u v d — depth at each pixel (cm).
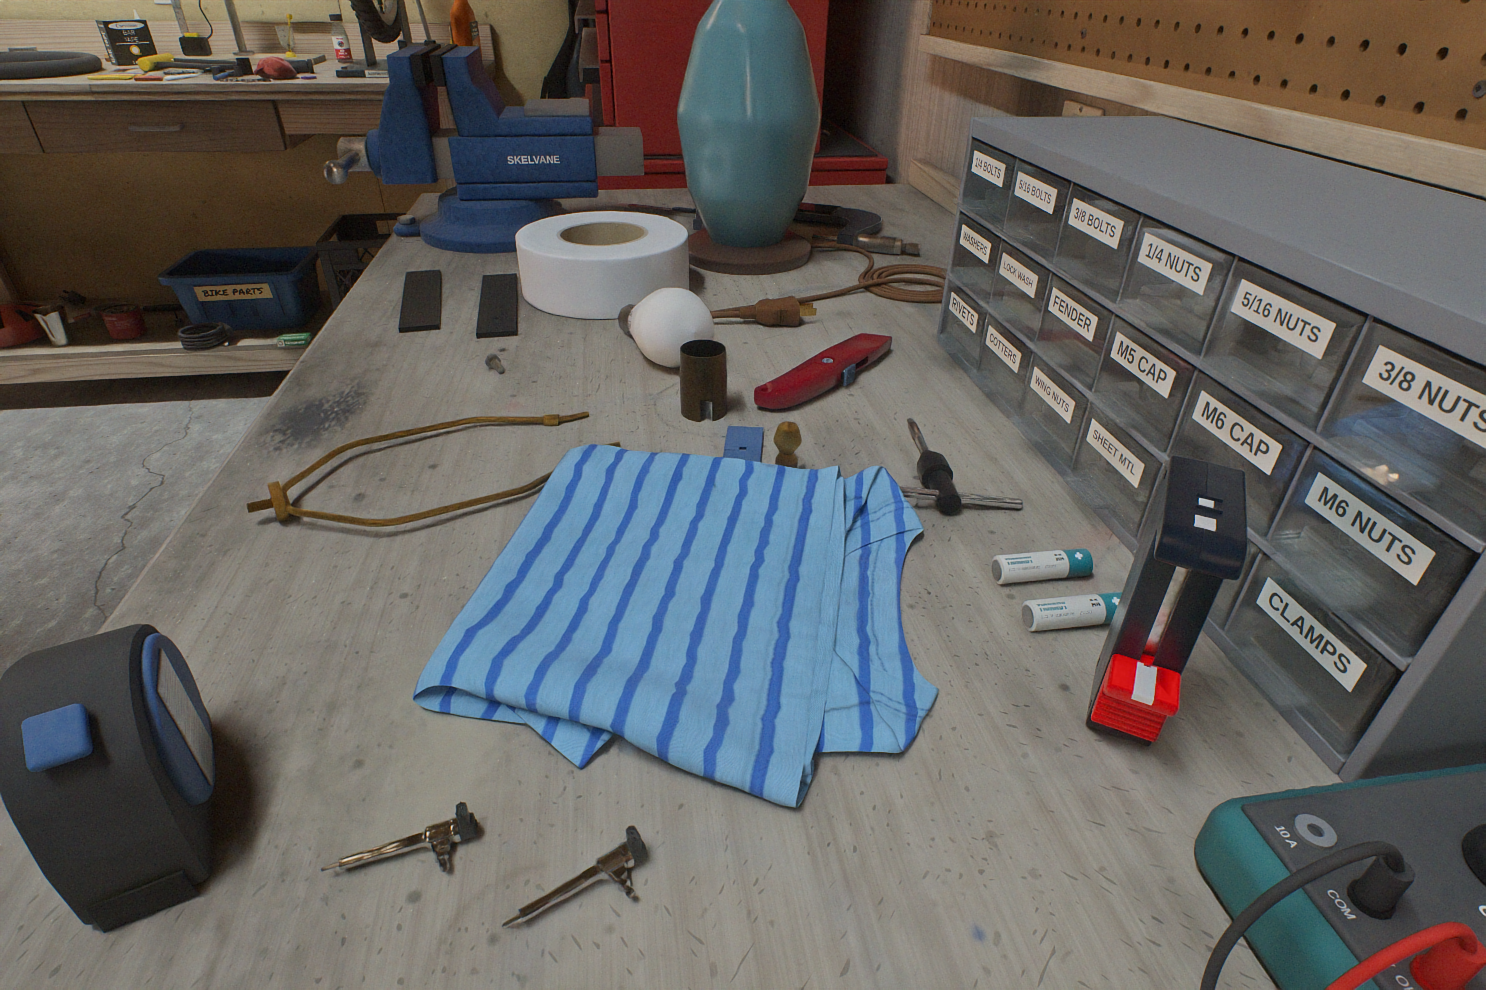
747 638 36.1
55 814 23.4
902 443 52.9
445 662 33.1
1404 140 43.3
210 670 35.0
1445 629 26.6
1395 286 27.5
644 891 27.0
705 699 32.5
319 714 33.1
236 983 24.3
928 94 112.9
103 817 24.1
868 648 36.5
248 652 36.0
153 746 24.9
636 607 37.5
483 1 250.4
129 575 180.2
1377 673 32.8
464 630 34.9
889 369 62.6
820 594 39.1
